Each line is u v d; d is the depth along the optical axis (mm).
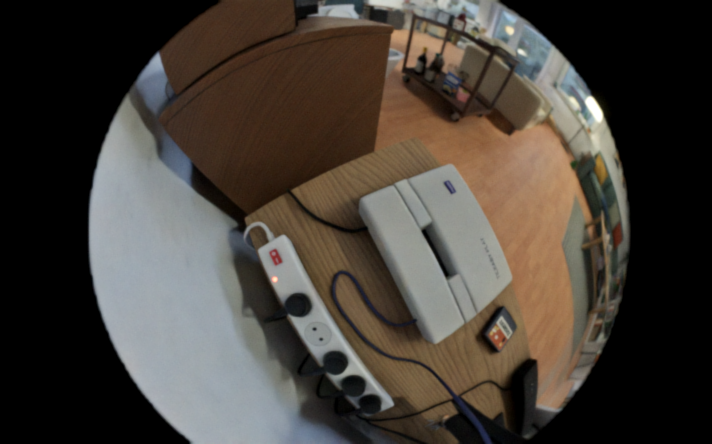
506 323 287
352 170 387
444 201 311
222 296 284
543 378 514
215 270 304
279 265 291
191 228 268
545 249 838
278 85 216
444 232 296
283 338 431
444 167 332
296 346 470
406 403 257
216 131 217
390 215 300
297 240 344
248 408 135
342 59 220
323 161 477
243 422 99
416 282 273
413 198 310
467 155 984
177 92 98
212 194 422
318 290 322
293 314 244
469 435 85
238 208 612
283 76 204
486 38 527
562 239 865
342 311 308
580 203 1032
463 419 132
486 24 878
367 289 325
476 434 79
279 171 416
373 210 302
